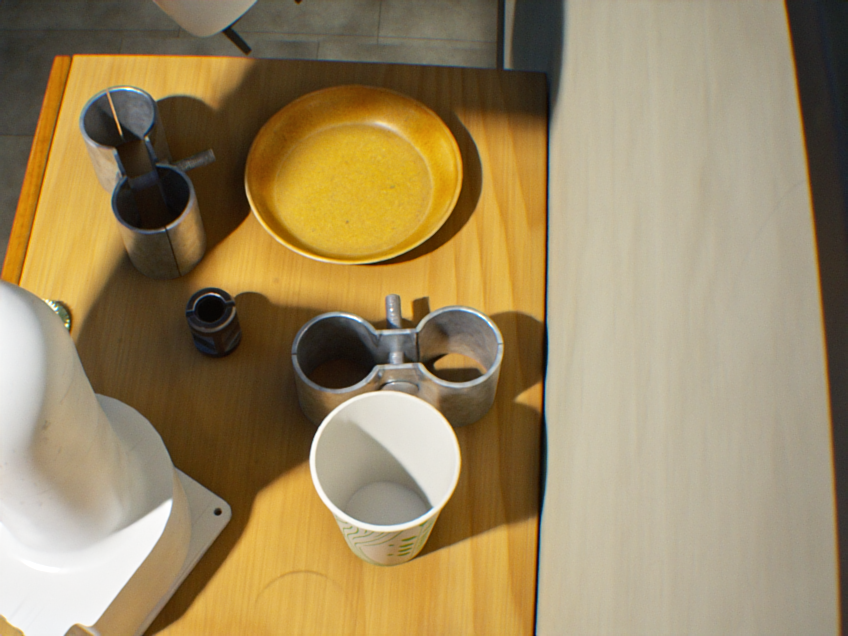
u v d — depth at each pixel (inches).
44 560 27.20
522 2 50.14
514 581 29.34
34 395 20.88
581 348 24.03
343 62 35.55
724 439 11.68
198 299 31.09
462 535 29.87
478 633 28.93
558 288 29.40
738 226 11.52
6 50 74.08
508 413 30.97
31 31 74.50
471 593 29.31
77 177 34.73
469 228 33.08
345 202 33.51
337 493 29.00
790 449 9.40
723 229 12.16
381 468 29.70
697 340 13.21
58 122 35.56
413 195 33.41
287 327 32.37
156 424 31.62
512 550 29.63
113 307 33.02
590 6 24.89
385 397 26.81
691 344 13.52
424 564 29.68
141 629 29.40
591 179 23.77
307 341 30.23
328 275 32.86
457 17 72.23
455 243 32.93
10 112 72.15
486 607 29.15
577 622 21.67
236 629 29.44
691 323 13.58
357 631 29.19
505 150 33.95
